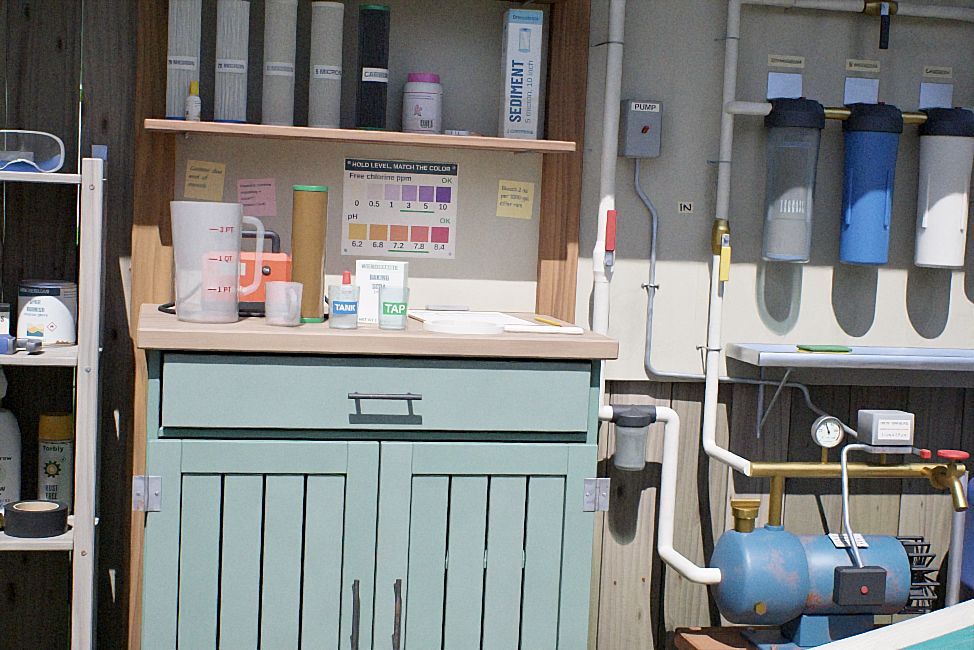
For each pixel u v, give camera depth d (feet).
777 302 10.954
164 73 9.827
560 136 10.422
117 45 9.895
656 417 10.523
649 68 10.584
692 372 10.868
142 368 9.979
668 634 10.856
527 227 10.546
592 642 10.987
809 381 11.066
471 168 10.422
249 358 8.499
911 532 11.447
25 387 9.983
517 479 8.914
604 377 10.429
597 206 10.601
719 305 10.688
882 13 10.670
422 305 10.442
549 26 10.429
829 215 10.974
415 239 10.382
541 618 9.028
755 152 10.808
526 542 8.970
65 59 9.838
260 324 8.835
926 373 11.257
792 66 10.802
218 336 8.389
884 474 10.215
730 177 10.787
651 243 10.676
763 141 10.813
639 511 10.970
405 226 10.358
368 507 8.725
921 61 11.009
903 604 10.144
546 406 8.891
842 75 10.891
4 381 9.677
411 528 8.807
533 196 10.533
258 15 10.023
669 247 10.741
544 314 10.520
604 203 10.302
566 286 10.534
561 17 10.343
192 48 9.561
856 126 10.599
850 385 11.246
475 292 10.512
